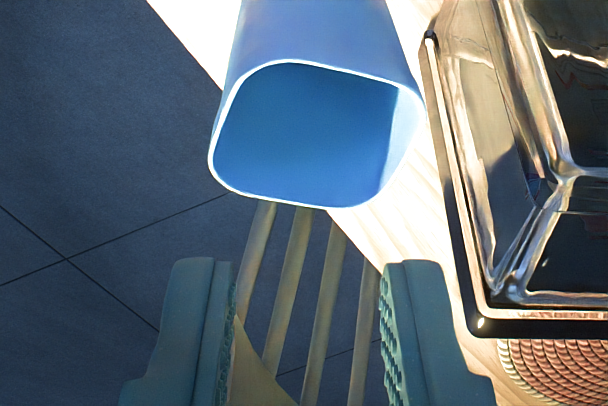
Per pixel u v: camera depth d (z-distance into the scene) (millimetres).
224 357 135
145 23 1268
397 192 445
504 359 556
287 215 1580
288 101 321
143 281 1640
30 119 1348
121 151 1420
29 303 1634
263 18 273
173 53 1310
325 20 273
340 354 1901
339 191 298
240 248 1620
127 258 1591
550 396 599
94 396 1871
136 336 1750
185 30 361
